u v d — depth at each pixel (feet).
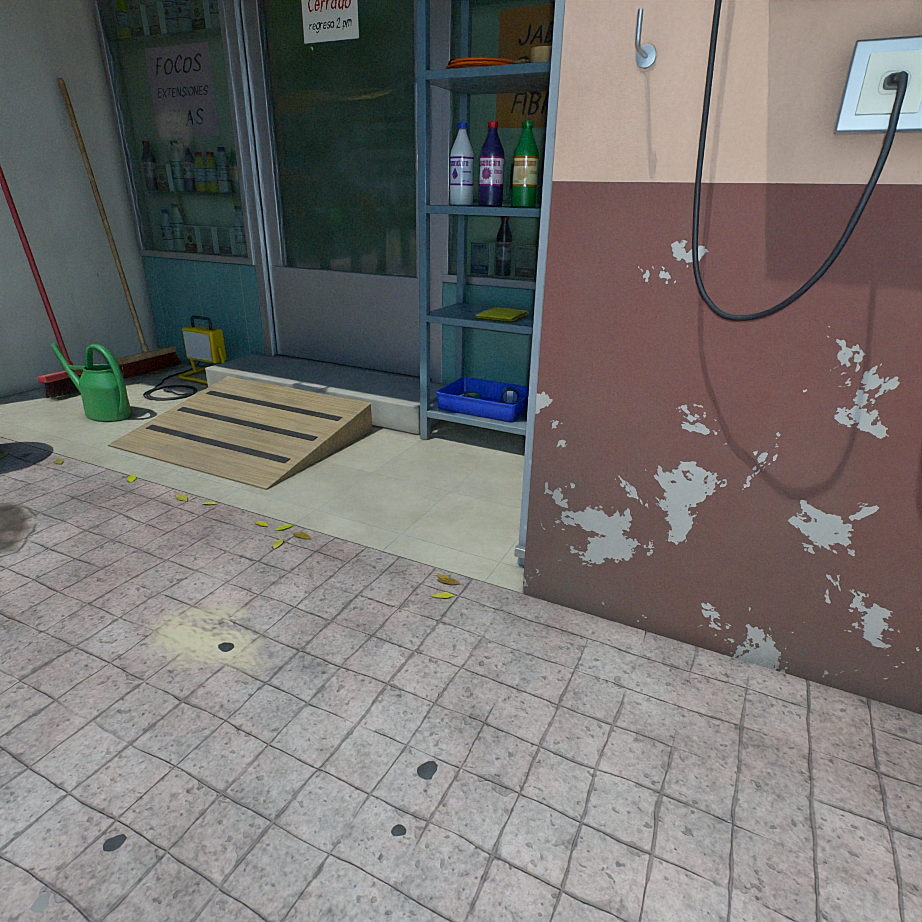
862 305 3.106
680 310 3.498
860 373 3.215
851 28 2.757
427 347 7.203
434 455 7.227
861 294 3.091
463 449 7.415
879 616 3.613
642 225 3.428
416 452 7.300
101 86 9.311
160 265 10.238
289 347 9.746
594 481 4.126
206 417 7.720
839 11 2.754
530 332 6.543
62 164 9.026
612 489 4.088
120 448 7.199
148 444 7.229
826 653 3.836
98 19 8.961
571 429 4.065
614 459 4.005
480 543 5.422
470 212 6.366
